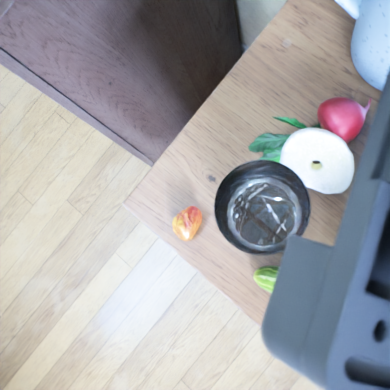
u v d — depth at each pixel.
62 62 0.670
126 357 1.304
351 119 0.404
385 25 0.343
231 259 0.453
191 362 1.264
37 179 1.450
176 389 1.261
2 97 1.524
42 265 1.401
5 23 0.541
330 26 0.468
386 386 0.064
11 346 1.382
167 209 0.474
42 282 1.393
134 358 1.299
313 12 0.474
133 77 0.863
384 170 0.061
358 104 0.414
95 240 1.378
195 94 1.175
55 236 1.407
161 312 1.303
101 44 0.717
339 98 0.415
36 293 1.391
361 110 0.412
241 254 0.451
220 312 1.268
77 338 1.343
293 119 0.423
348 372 0.061
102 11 0.667
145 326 1.306
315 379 0.059
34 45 0.602
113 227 1.372
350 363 0.061
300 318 0.064
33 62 0.622
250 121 0.470
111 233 1.371
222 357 1.249
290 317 0.066
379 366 0.064
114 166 1.402
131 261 1.344
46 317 1.373
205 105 0.483
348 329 0.058
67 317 1.359
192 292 1.293
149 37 0.816
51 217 1.420
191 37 0.947
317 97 0.460
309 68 0.466
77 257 1.382
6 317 1.400
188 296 1.293
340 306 0.058
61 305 1.369
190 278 1.300
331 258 0.062
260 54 0.479
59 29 0.620
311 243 0.068
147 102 0.981
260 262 0.446
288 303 0.067
